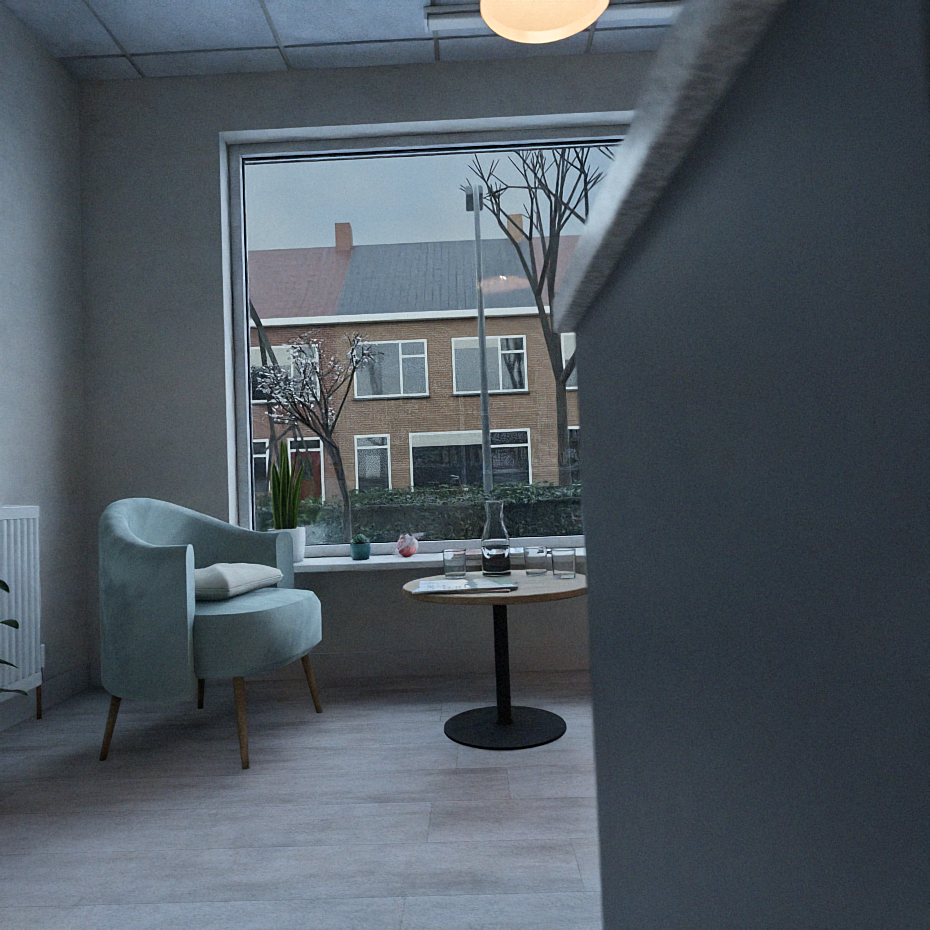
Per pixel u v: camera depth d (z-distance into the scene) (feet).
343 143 9.861
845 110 0.535
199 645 6.248
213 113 9.569
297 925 3.892
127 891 4.303
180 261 9.496
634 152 0.988
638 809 1.355
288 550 8.071
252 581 7.021
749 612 0.763
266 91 9.563
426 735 6.863
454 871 4.382
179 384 9.428
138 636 6.151
